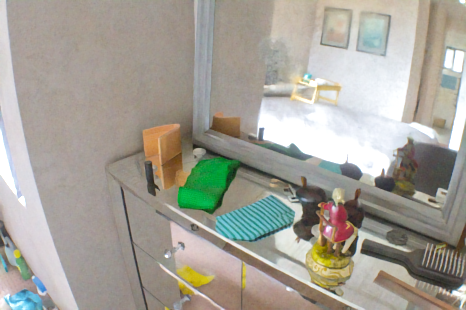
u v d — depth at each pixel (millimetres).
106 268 1183
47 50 827
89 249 1108
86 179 1037
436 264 611
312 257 658
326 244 669
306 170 904
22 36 761
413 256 651
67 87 906
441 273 597
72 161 983
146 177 955
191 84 1249
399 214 760
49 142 910
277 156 959
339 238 612
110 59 983
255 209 829
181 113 1254
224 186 920
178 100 1226
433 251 659
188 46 1186
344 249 631
